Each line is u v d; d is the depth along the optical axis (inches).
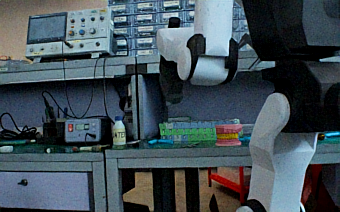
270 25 47.09
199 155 59.78
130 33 93.68
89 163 62.54
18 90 97.35
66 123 77.70
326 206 132.39
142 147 63.16
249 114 88.61
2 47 332.26
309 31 43.88
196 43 45.56
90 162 62.51
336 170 56.86
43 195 64.11
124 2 88.88
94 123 77.07
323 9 44.04
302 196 135.29
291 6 44.56
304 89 45.51
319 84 43.60
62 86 95.45
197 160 59.87
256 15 48.71
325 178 69.56
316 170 128.39
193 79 47.57
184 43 53.17
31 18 84.59
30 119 96.88
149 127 81.44
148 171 284.55
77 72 80.05
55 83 95.74
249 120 88.62
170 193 91.54
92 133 76.24
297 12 43.82
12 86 97.61
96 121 77.19
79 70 79.98
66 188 63.45
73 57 83.79
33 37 83.90
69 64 80.27
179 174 269.66
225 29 45.76
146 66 77.74
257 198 54.13
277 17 45.98
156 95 87.06
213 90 89.82
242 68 74.96
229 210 172.62
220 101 89.59
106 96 93.72
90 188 62.76
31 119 96.83
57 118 88.08
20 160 64.41
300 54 46.86
